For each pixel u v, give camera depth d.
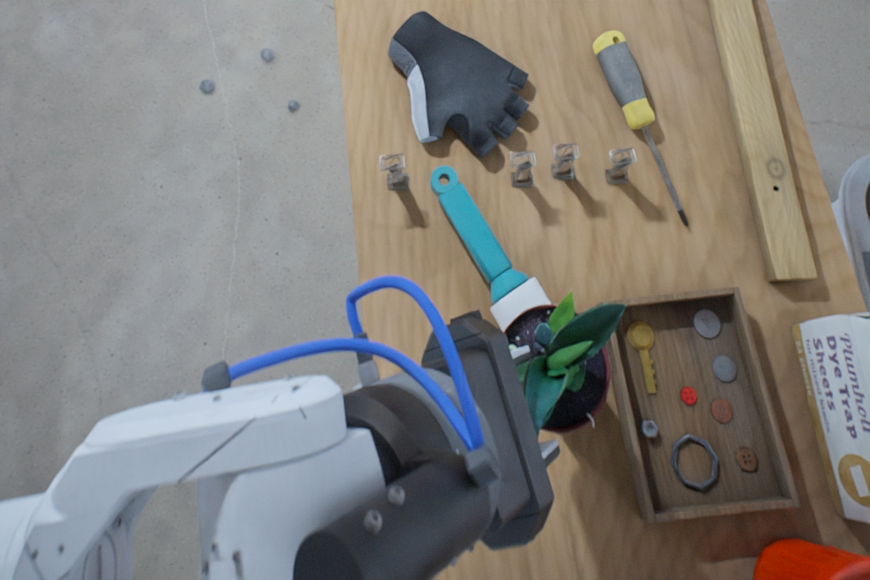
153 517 1.458
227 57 1.773
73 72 1.760
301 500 0.308
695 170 0.802
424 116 0.796
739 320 0.730
